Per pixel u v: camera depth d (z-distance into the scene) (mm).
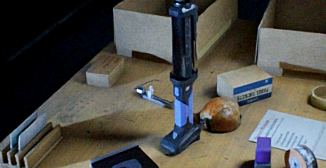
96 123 1434
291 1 1811
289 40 1551
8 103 3164
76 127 1421
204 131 1391
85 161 1301
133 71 1665
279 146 1325
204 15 1639
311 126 1392
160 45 1666
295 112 1452
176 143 1306
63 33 3947
